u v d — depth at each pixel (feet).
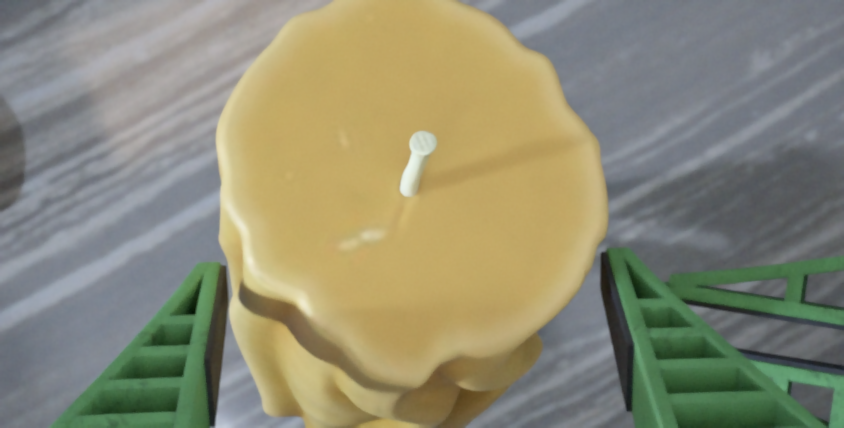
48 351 2.103
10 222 2.098
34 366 2.104
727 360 0.940
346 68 1.048
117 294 2.100
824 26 2.081
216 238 2.097
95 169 2.095
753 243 2.091
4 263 2.100
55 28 2.090
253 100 1.037
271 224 1.016
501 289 1.016
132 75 2.091
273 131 1.033
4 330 2.103
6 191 2.097
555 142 1.046
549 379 2.099
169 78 2.091
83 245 2.099
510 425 2.101
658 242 2.092
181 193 2.095
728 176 2.088
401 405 1.079
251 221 1.015
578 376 2.098
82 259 2.099
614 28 2.084
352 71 1.048
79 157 2.095
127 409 0.937
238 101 1.036
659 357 0.974
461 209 1.029
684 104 2.086
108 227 2.097
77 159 2.095
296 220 1.018
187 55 2.089
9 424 2.107
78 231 2.098
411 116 1.043
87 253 2.099
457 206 1.029
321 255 1.013
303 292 1.006
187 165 2.094
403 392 1.019
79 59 2.091
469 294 1.014
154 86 2.091
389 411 1.084
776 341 2.095
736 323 2.094
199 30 2.088
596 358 2.097
